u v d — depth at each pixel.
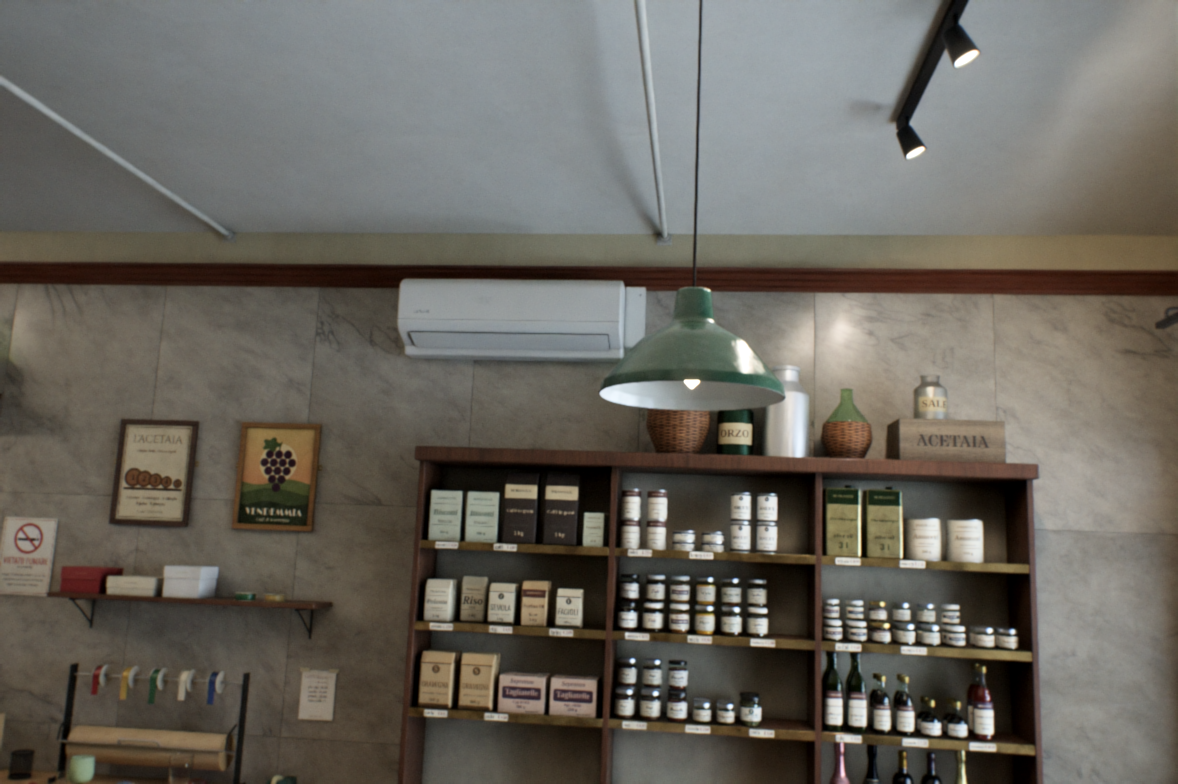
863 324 3.939
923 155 3.457
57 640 4.081
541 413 4.020
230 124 3.468
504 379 4.061
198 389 4.199
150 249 4.333
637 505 3.680
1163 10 2.538
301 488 4.066
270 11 2.715
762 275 3.978
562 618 3.631
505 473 3.980
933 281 3.910
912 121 3.226
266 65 3.025
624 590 3.704
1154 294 3.824
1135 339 3.816
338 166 3.757
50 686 4.052
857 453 3.661
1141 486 3.724
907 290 3.925
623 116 3.275
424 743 3.836
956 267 3.937
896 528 3.556
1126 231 3.859
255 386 4.174
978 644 3.471
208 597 3.944
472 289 3.907
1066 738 3.606
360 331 4.164
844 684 3.706
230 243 4.296
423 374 4.103
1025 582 3.501
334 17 2.732
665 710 3.760
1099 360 3.818
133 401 4.222
